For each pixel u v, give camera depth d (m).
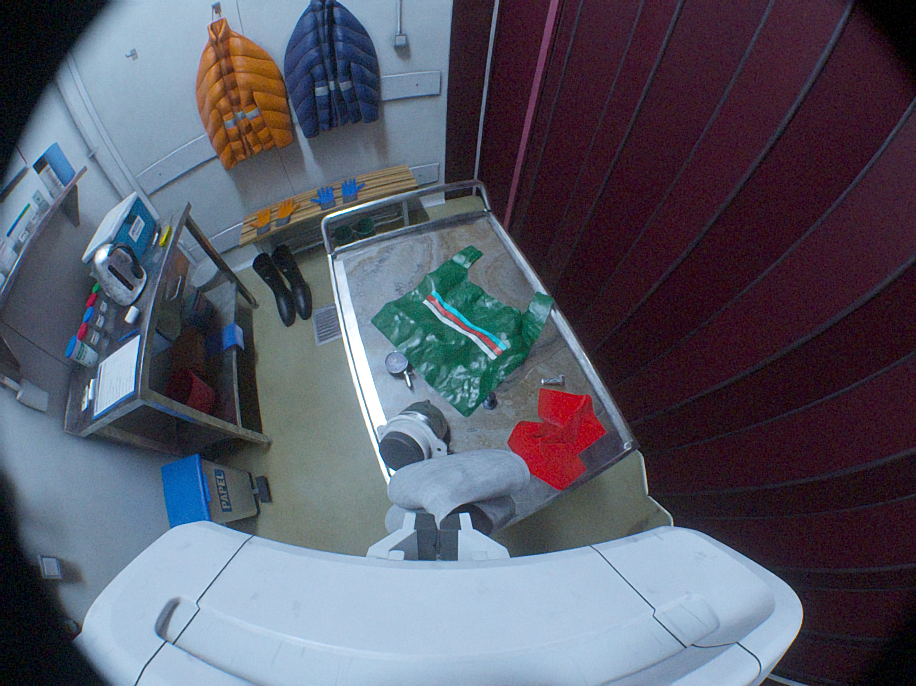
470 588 0.063
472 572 0.070
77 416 0.332
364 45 0.896
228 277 1.275
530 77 1.117
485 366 0.666
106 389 0.416
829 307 0.394
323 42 0.762
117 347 0.487
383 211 2.045
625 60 0.659
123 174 0.607
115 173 0.541
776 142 0.367
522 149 1.457
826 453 0.437
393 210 1.875
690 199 0.723
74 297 0.382
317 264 1.801
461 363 0.659
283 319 1.517
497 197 2.002
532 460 0.579
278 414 1.328
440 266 0.773
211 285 1.392
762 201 0.494
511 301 0.762
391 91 1.244
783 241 0.503
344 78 0.965
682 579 0.057
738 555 0.055
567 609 0.054
